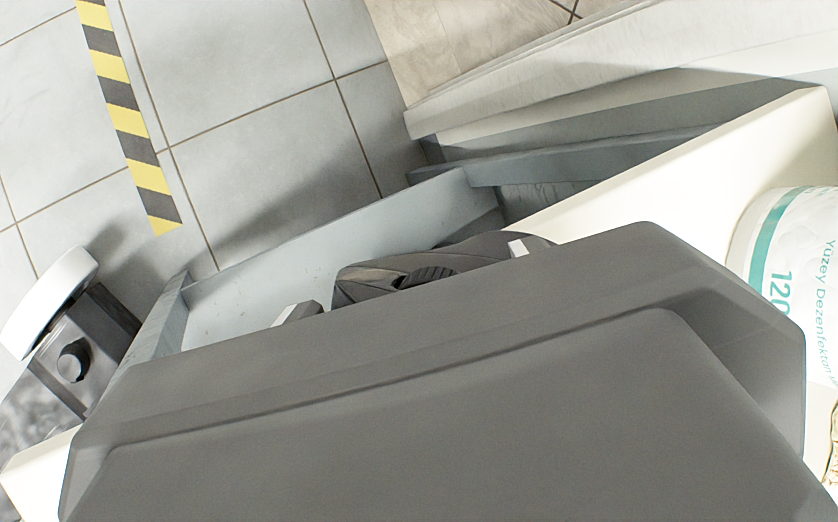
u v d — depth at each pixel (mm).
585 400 61
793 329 76
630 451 51
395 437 65
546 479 51
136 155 958
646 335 68
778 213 290
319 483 60
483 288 89
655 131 508
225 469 67
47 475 216
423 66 1104
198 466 69
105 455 79
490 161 768
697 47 425
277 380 80
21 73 878
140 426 79
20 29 868
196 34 974
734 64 415
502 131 812
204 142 995
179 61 969
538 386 66
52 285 761
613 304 74
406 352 77
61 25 894
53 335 744
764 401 78
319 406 76
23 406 768
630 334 70
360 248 817
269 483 62
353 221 812
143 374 95
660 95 509
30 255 909
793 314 264
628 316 74
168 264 989
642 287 75
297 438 70
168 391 86
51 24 887
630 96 547
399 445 63
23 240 904
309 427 71
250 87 1012
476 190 862
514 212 883
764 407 79
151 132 965
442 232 851
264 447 70
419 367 76
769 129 323
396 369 76
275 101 1028
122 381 95
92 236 944
